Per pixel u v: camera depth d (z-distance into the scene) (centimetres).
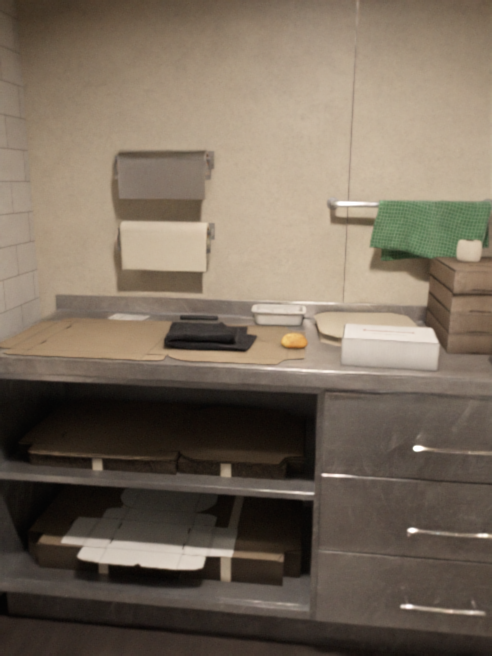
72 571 185.6
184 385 157.1
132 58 193.3
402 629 172.7
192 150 191.8
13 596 187.1
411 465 152.4
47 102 200.1
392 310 201.3
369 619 165.0
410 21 180.8
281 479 170.7
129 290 212.7
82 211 207.8
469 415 147.3
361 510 157.2
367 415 150.6
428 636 172.2
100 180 204.3
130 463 174.3
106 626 184.2
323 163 194.0
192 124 196.1
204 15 187.5
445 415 148.1
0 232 188.8
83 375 155.9
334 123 190.6
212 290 208.9
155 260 200.1
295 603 172.2
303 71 187.9
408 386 145.8
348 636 175.5
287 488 166.3
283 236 201.3
